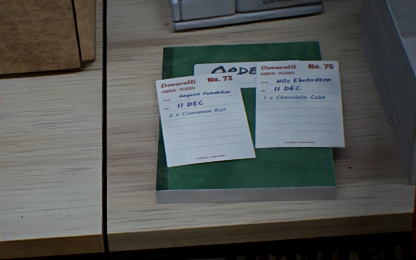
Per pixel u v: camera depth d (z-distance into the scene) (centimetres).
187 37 116.7
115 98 110.6
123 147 105.1
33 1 108.5
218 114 104.5
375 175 98.8
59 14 109.4
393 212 95.3
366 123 104.0
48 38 111.2
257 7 115.8
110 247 98.2
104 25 123.4
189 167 99.8
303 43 111.3
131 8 121.7
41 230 98.2
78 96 111.5
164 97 107.3
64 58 112.7
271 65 109.1
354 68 110.1
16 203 101.1
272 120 103.1
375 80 107.3
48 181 102.8
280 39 114.8
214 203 98.4
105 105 121.0
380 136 102.5
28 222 99.2
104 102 113.6
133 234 97.1
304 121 102.5
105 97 122.0
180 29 117.0
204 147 101.4
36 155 105.6
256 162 99.4
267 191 97.1
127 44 117.0
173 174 99.4
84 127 107.9
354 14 116.6
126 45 116.8
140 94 110.7
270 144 100.8
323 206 96.7
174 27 116.8
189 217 97.5
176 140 102.5
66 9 109.1
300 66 108.5
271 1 115.4
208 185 97.9
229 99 106.0
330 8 117.8
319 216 95.9
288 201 97.6
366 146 101.7
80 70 114.5
